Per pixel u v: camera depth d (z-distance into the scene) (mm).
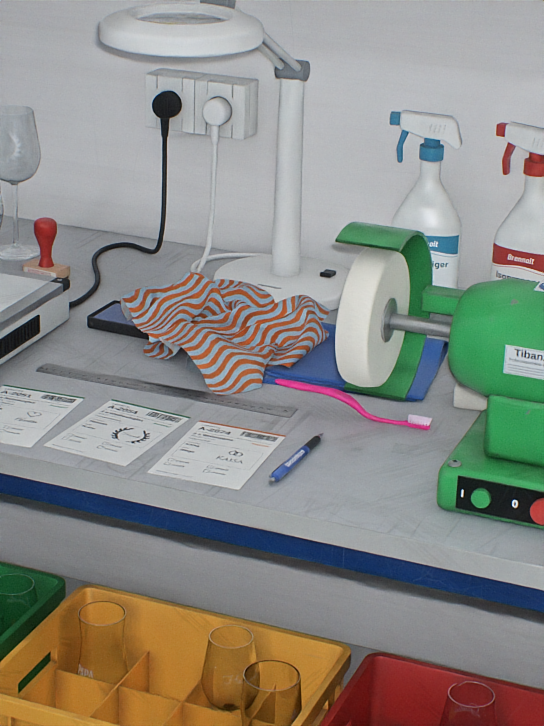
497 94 2302
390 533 1715
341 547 1769
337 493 1794
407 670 2203
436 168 2282
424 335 1891
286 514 1749
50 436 1904
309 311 2136
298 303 2180
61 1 2501
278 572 2702
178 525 1837
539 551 1689
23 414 1956
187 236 2557
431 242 2302
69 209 2618
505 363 1705
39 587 2387
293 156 2283
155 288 2242
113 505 1861
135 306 2203
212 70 2448
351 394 2040
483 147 2335
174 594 2794
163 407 1988
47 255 2374
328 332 2186
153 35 1829
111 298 2322
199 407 1991
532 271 2252
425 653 2650
